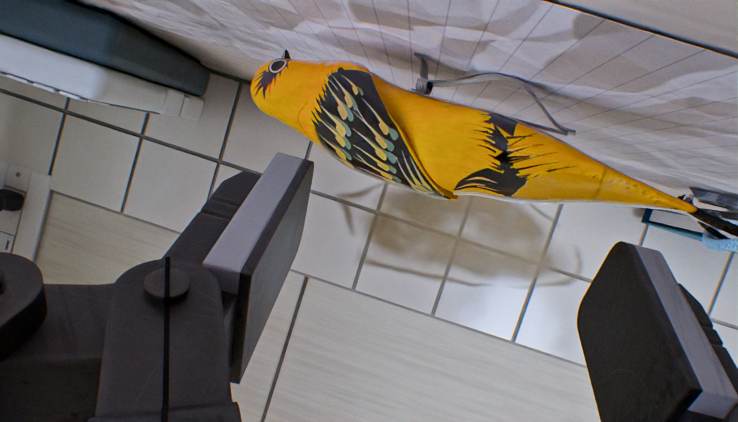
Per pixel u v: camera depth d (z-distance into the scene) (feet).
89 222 1.831
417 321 1.781
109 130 1.769
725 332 1.686
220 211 0.285
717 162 0.565
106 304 0.217
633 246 0.323
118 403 0.165
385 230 1.730
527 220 1.696
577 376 1.760
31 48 0.968
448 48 0.439
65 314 0.209
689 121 0.429
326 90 0.475
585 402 1.765
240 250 0.242
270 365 1.829
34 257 1.833
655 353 0.265
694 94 0.353
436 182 0.466
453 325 1.774
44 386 0.198
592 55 0.339
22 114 1.785
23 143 1.793
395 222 1.726
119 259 1.835
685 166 0.657
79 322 0.207
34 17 0.958
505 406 1.785
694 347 0.256
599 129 0.590
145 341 0.186
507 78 0.468
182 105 1.415
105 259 1.838
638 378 0.274
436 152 0.449
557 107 0.541
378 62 0.609
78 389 0.202
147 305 0.200
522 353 1.766
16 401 0.199
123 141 1.769
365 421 1.823
